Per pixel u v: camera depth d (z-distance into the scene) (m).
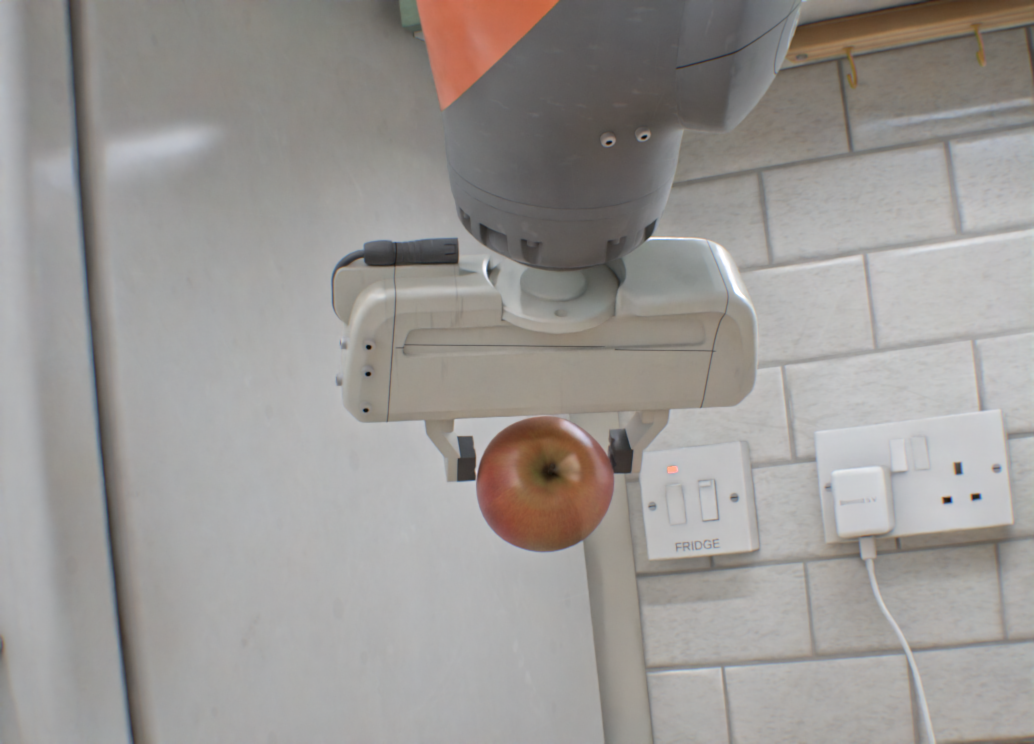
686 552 1.351
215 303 0.951
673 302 0.798
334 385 1.059
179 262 0.924
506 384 0.824
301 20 1.074
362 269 0.793
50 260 0.823
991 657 1.275
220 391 0.945
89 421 0.836
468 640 1.179
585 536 0.860
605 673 1.410
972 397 1.286
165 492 0.887
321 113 1.084
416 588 1.121
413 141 1.197
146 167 0.905
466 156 0.739
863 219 1.323
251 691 0.934
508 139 0.715
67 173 0.843
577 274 0.819
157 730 0.853
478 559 1.208
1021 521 1.269
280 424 0.997
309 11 1.085
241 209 0.986
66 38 0.855
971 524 1.259
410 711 1.092
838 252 1.332
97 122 0.872
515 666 1.240
